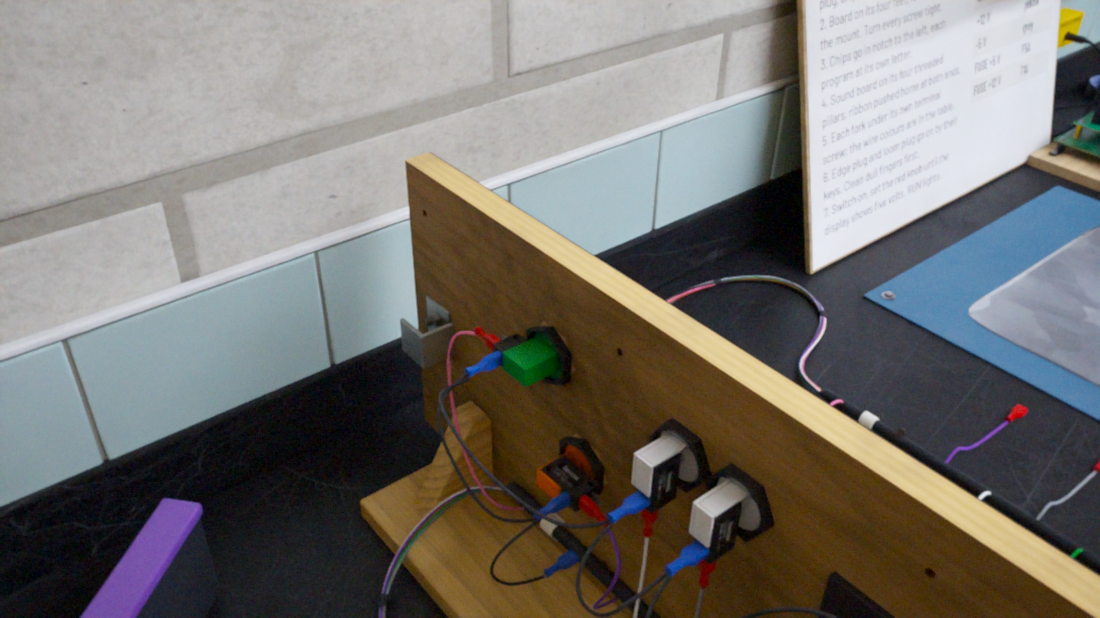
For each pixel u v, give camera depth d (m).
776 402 0.376
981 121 0.967
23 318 0.500
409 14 0.564
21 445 0.523
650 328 0.422
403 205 0.627
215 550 0.585
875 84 0.842
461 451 0.574
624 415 0.463
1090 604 0.298
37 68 0.449
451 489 0.585
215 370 0.582
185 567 0.513
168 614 0.500
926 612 0.350
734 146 0.816
